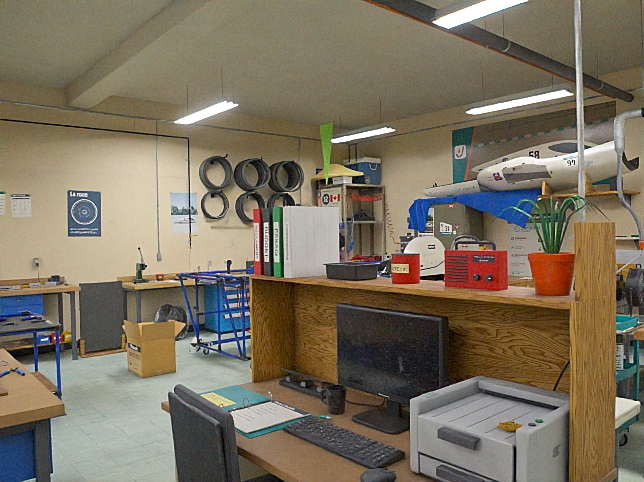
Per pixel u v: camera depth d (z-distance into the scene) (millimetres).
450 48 5430
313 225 2248
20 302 5672
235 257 8218
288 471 1511
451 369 1884
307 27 4811
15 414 1856
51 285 6115
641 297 4205
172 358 5444
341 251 8995
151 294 7340
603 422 1414
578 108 1492
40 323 4228
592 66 6063
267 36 5014
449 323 1887
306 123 9113
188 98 7255
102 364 5830
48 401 1986
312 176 9220
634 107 6125
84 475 3101
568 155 6085
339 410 1979
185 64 5788
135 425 3935
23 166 6293
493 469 1269
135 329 5306
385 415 1928
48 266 6477
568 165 6066
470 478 1307
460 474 1331
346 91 7066
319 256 2270
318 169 9282
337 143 9600
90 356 6180
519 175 7264
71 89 6390
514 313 1692
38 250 6403
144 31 4634
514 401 1549
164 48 4648
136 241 7203
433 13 3655
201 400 1688
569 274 1429
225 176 8047
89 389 4875
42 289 5791
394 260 1864
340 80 6542
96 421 4024
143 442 3606
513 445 1235
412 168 8724
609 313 1435
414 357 1779
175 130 7571
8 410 1882
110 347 6451
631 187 6179
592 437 1368
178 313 7286
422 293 1670
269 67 5968
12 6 4167
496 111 7520
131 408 4327
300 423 1836
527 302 1399
